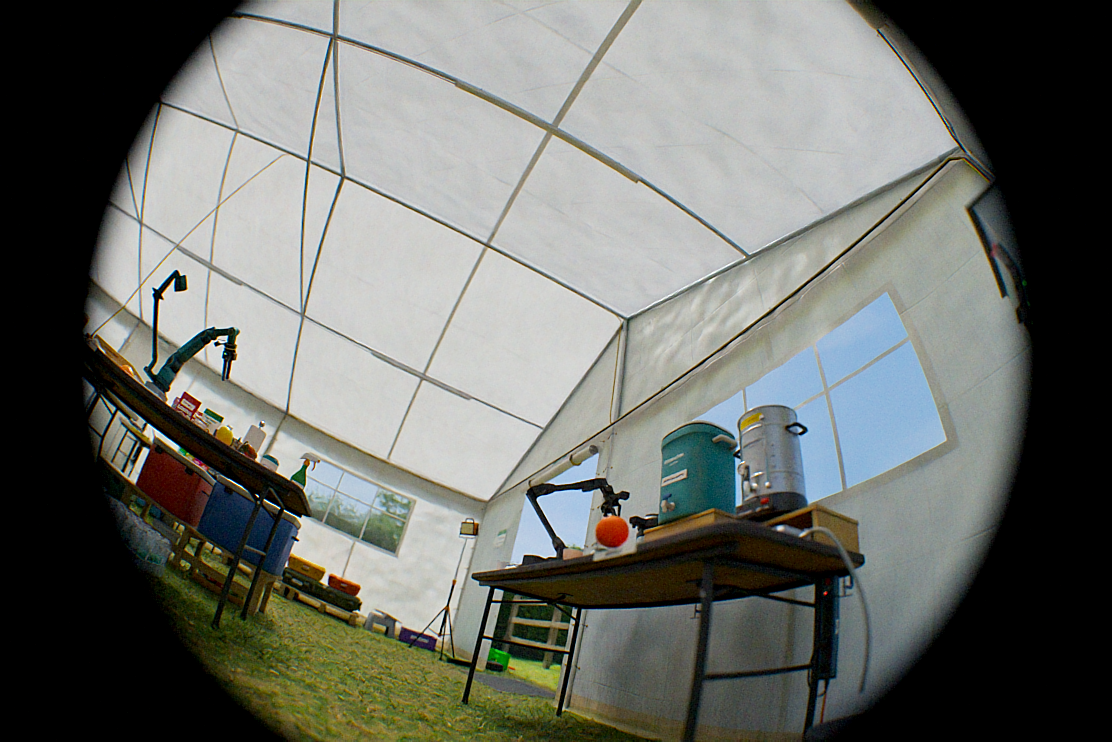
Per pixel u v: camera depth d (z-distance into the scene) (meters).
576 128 2.107
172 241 3.303
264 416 4.422
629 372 3.462
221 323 3.951
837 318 1.602
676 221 2.542
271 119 2.624
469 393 4.492
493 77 1.909
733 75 1.433
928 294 1.150
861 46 0.992
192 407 1.534
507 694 2.062
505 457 5.007
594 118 1.989
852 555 0.872
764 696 1.006
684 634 1.542
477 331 4.066
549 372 4.342
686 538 0.814
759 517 1.112
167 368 1.331
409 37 1.724
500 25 1.556
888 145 1.334
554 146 2.289
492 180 2.758
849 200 1.760
